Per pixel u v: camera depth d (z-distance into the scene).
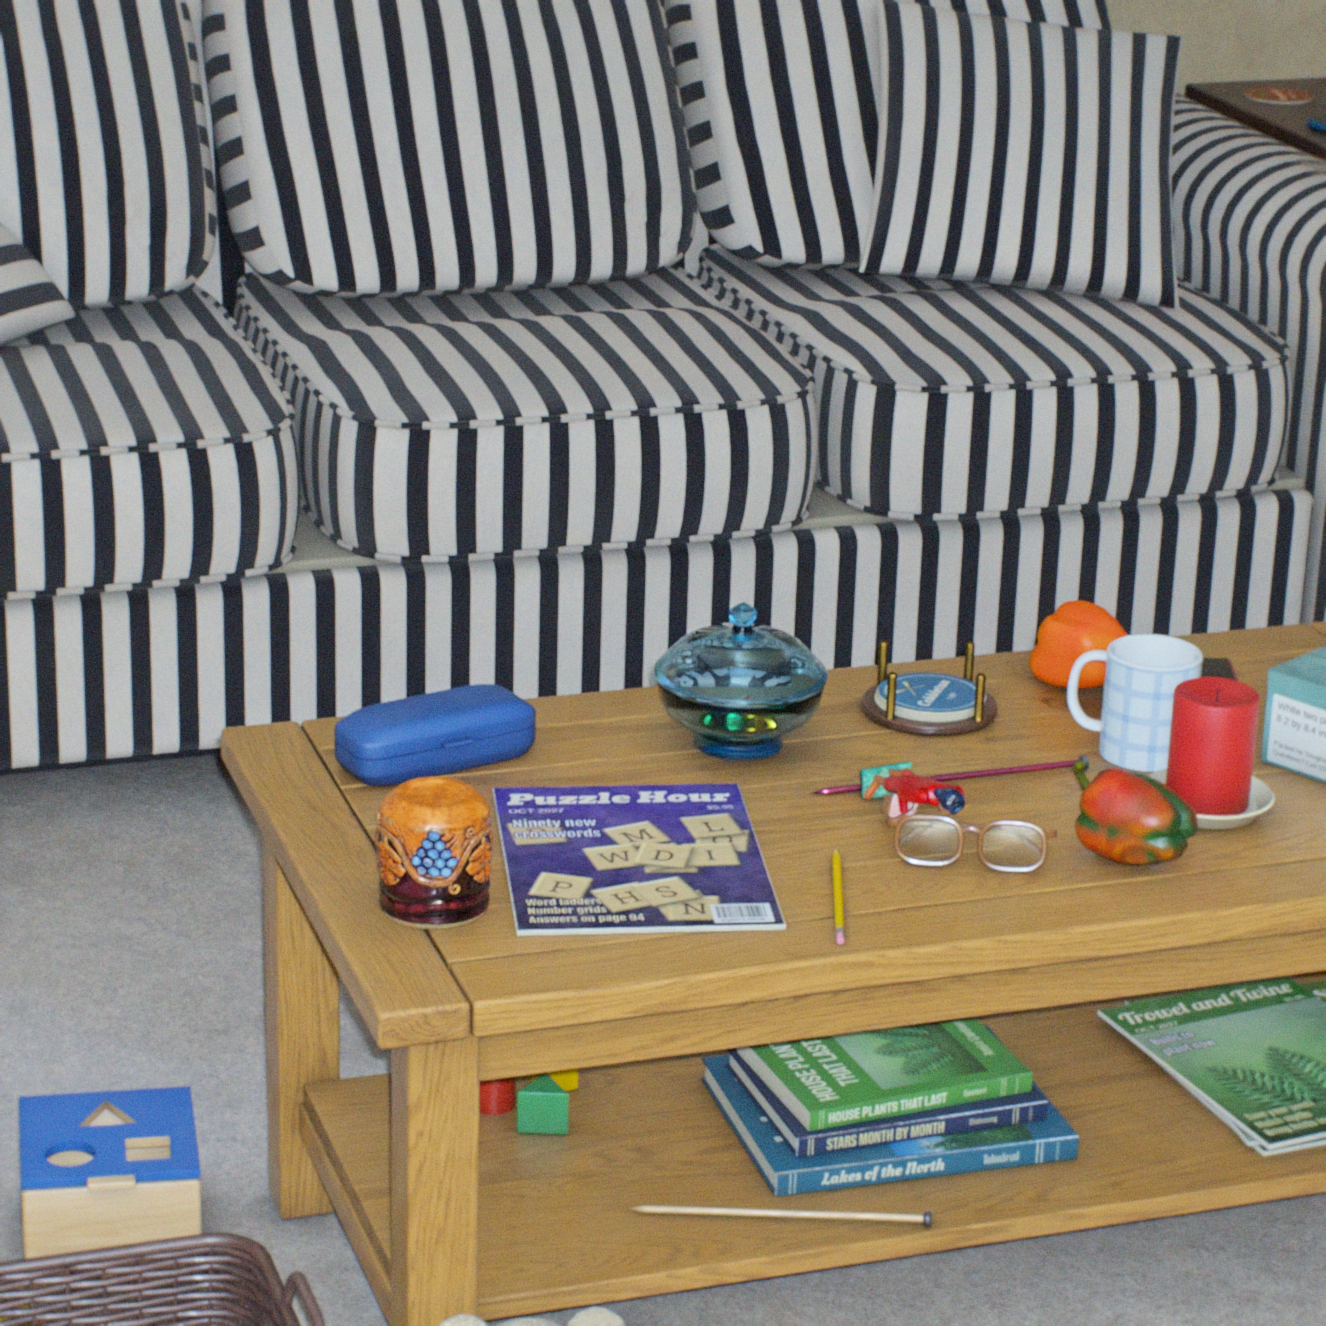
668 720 3.005
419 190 4.158
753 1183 2.872
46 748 3.788
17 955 3.537
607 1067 3.055
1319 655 2.959
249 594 3.801
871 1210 2.836
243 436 3.719
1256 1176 2.906
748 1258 2.760
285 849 2.741
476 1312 2.625
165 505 3.701
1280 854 2.776
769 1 4.389
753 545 3.982
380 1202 2.826
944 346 4.071
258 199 4.150
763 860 2.727
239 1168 3.145
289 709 3.864
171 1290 2.650
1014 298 4.237
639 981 2.533
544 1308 2.712
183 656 3.801
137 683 3.795
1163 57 4.358
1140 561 4.151
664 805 2.822
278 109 4.160
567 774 2.888
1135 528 4.132
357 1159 2.890
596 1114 2.974
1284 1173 2.913
